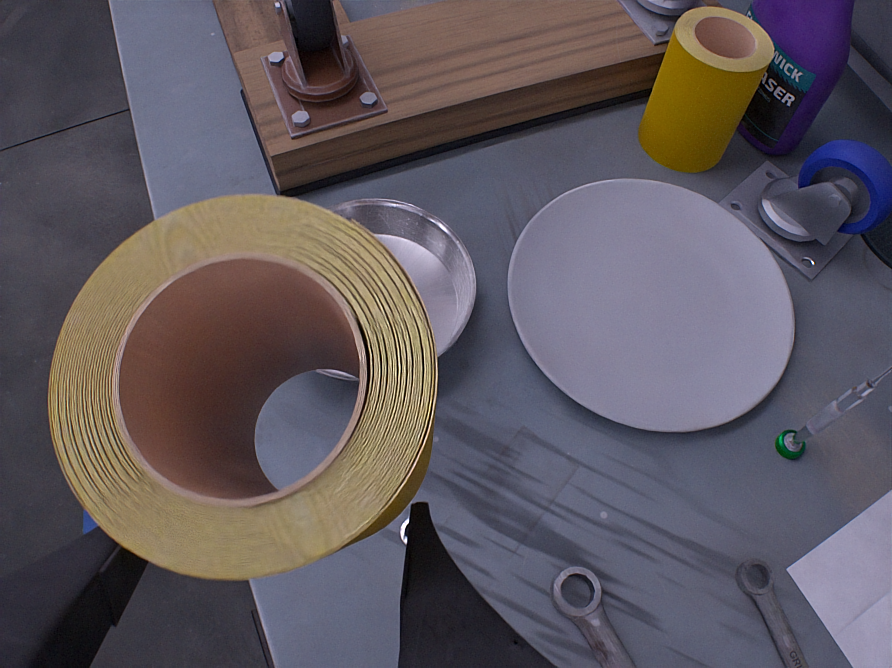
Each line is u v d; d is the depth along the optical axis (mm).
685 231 557
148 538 128
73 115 1775
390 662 413
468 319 477
